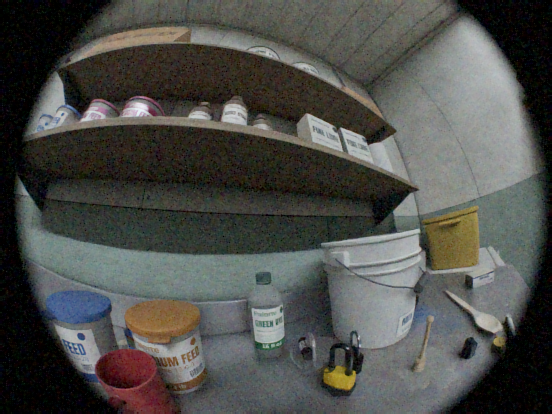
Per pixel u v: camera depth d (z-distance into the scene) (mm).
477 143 485
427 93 807
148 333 92
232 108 298
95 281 173
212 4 477
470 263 338
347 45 969
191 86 379
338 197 597
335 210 575
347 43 945
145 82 288
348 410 59
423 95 854
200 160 274
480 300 114
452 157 724
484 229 459
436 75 642
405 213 893
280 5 593
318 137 420
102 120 112
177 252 319
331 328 300
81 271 151
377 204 673
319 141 416
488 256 289
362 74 1309
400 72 1005
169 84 339
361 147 507
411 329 187
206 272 336
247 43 748
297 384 128
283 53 885
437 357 77
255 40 816
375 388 83
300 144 259
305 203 523
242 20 713
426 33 462
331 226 545
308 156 295
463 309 137
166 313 147
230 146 245
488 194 442
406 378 75
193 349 128
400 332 172
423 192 1008
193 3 404
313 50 1085
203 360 137
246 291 363
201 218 370
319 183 440
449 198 773
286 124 600
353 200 641
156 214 317
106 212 242
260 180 397
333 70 1209
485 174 456
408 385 60
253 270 389
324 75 1019
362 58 1091
